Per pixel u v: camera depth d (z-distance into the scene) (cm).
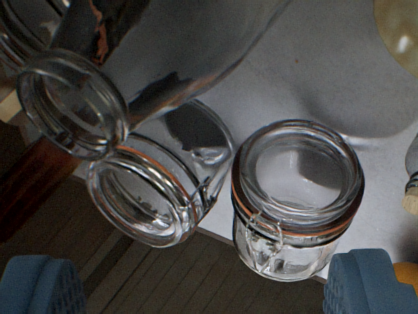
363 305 13.3
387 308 13.1
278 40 52.4
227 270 200.9
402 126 53.1
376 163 57.1
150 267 201.3
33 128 75.6
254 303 195.5
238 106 59.3
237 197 52.5
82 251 194.4
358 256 14.4
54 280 13.5
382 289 13.6
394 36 45.6
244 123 60.5
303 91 54.9
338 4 47.9
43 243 195.6
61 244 195.5
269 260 54.5
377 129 54.4
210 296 196.0
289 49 52.6
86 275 190.5
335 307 14.7
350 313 13.3
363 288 13.7
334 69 52.0
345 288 13.8
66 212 201.7
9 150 214.4
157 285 197.8
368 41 49.0
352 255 14.7
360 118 54.4
